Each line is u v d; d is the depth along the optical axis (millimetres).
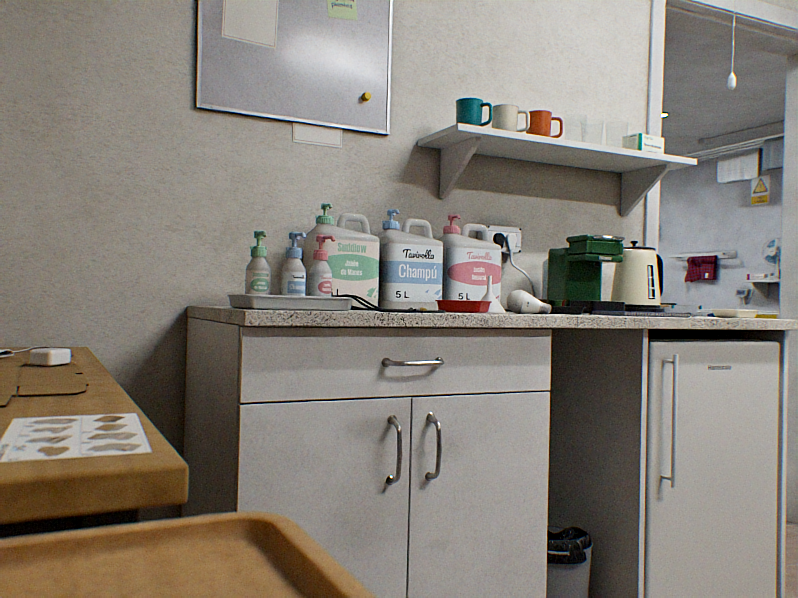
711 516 1959
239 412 1381
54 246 1749
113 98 1805
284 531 403
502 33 2325
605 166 2440
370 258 1928
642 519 1848
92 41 1783
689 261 7879
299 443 1432
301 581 361
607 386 1955
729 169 6907
